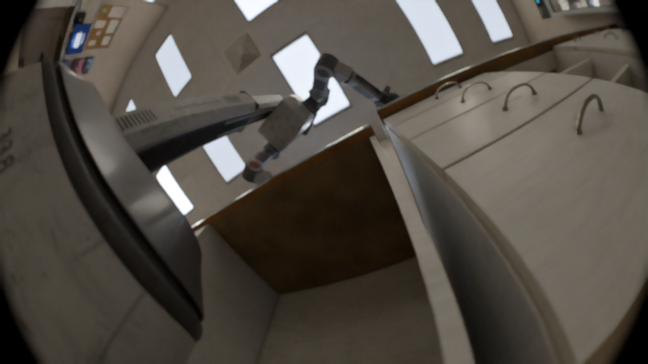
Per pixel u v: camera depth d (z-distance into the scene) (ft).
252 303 2.676
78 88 0.232
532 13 3.001
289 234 2.586
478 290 0.636
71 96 0.188
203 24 6.418
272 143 3.345
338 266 2.760
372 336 1.820
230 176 9.995
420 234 0.573
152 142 0.928
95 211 0.199
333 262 2.732
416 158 1.186
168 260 0.341
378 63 6.866
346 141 1.962
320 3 5.918
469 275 0.764
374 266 2.690
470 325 0.949
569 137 0.317
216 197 10.717
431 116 1.360
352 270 2.772
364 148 1.971
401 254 2.539
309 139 8.624
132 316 0.186
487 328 0.533
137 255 0.254
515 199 0.383
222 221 2.664
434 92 1.949
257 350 2.187
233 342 1.959
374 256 2.599
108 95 7.221
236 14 6.243
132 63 7.193
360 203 2.252
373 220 2.335
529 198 0.346
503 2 3.957
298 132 3.213
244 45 7.078
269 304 2.974
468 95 1.303
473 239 0.577
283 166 9.336
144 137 0.853
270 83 7.688
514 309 0.280
